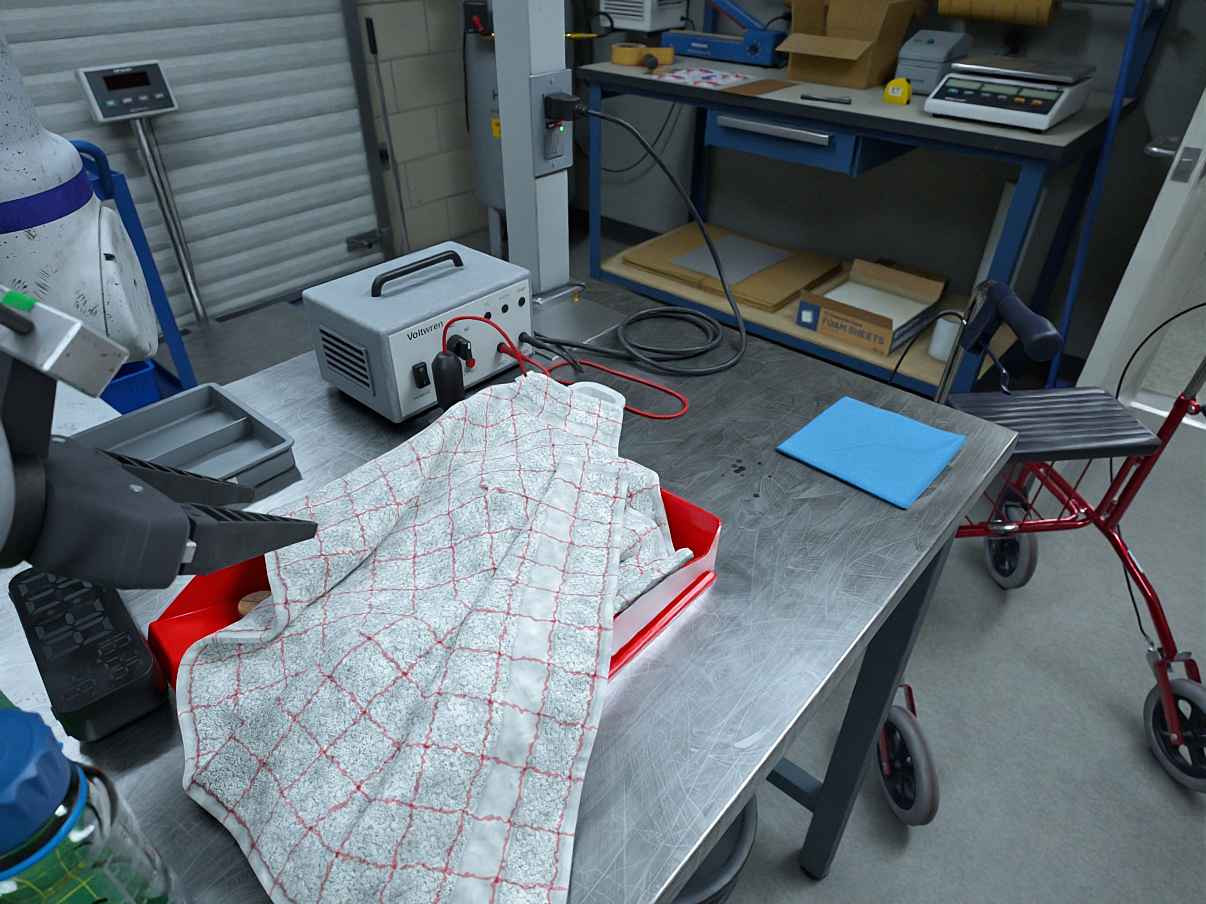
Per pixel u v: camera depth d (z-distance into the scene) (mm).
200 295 2848
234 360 2566
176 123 2578
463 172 3630
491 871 418
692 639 561
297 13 2742
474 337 803
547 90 902
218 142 2693
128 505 339
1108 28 2153
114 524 335
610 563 552
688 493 700
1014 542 1780
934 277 2650
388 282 799
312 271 3158
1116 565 1912
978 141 1826
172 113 2561
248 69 2681
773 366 893
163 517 344
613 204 3647
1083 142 1846
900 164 2690
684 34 2650
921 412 813
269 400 826
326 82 2906
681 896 922
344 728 446
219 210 2793
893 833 1357
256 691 494
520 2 844
